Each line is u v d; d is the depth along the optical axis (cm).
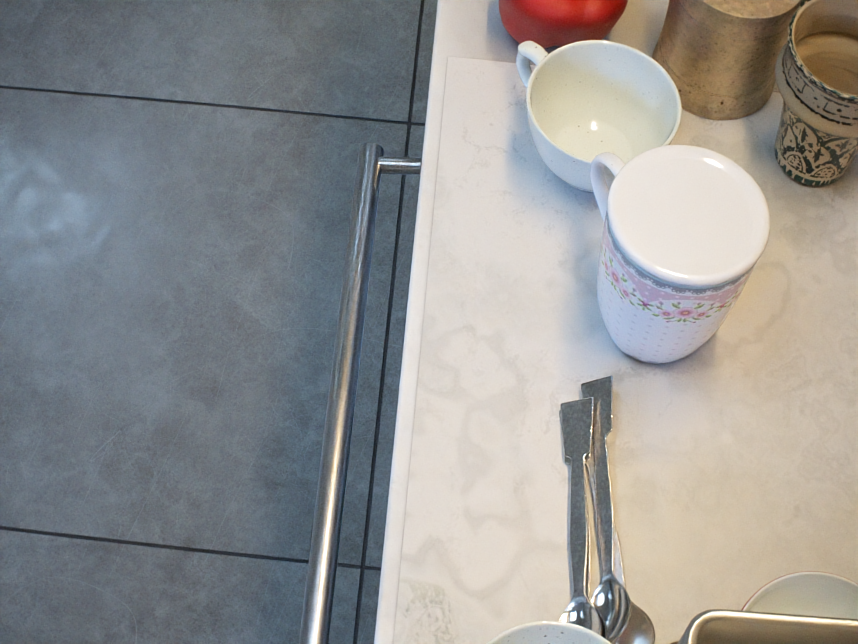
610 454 91.5
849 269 98.3
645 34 106.6
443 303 95.7
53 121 211.1
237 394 193.2
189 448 189.5
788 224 99.7
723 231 85.6
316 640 91.1
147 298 198.9
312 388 194.1
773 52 99.2
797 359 95.1
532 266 97.2
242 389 193.6
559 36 101.3
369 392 194.3
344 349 100.2
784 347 95.4
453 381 93.2
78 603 179.4
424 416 92.0
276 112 213.5
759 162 101.9
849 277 98.1
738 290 86.9
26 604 179.0
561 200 99.6
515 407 92.6
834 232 99.6
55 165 207.7
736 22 95.8
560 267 97.3
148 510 185.4
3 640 176.8
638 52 97.8
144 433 190.1
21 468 187.0
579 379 93.7
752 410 93.3
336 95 215.3
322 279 201.5
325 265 202.5
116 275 200.2
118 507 185.3
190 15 220.8
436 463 90.7
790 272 98.0
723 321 90.7
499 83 103.8
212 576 181.9
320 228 205.1
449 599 86.8
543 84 98.3
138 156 209.0
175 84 214.9
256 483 187.8
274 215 205.7
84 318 197.1
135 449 189.0
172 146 210.0
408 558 87.8
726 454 91.8
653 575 88.0
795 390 94.1
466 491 89.9
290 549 184.0
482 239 98.0
